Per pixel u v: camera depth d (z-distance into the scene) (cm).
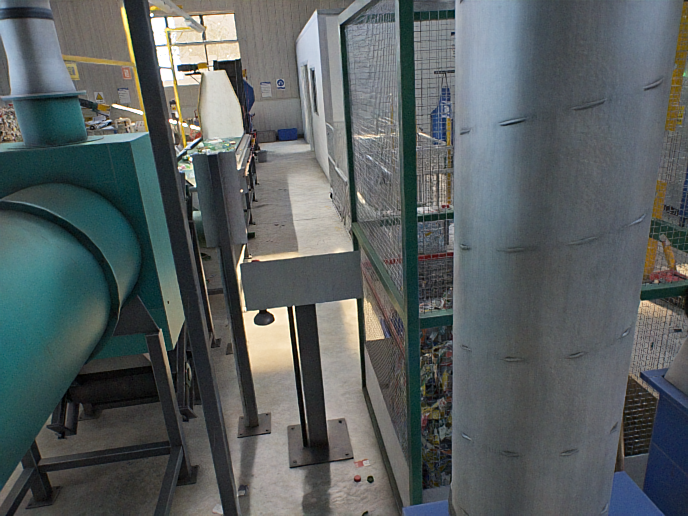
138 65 123.8
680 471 109.9
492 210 49.2
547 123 43.6
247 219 621.3
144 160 227.9
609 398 53.7
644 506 90.3
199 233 374.3
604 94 42.0
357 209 266.5
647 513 88.9
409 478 186.2
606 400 53.6
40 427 132.3
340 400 299.5
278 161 1173.3
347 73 243.2
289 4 1460.5
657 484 117.8
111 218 205.5
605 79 41.6
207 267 531.2
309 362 244.3
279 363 342.9
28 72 203.7
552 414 53.2
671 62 44.0
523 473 56.7
